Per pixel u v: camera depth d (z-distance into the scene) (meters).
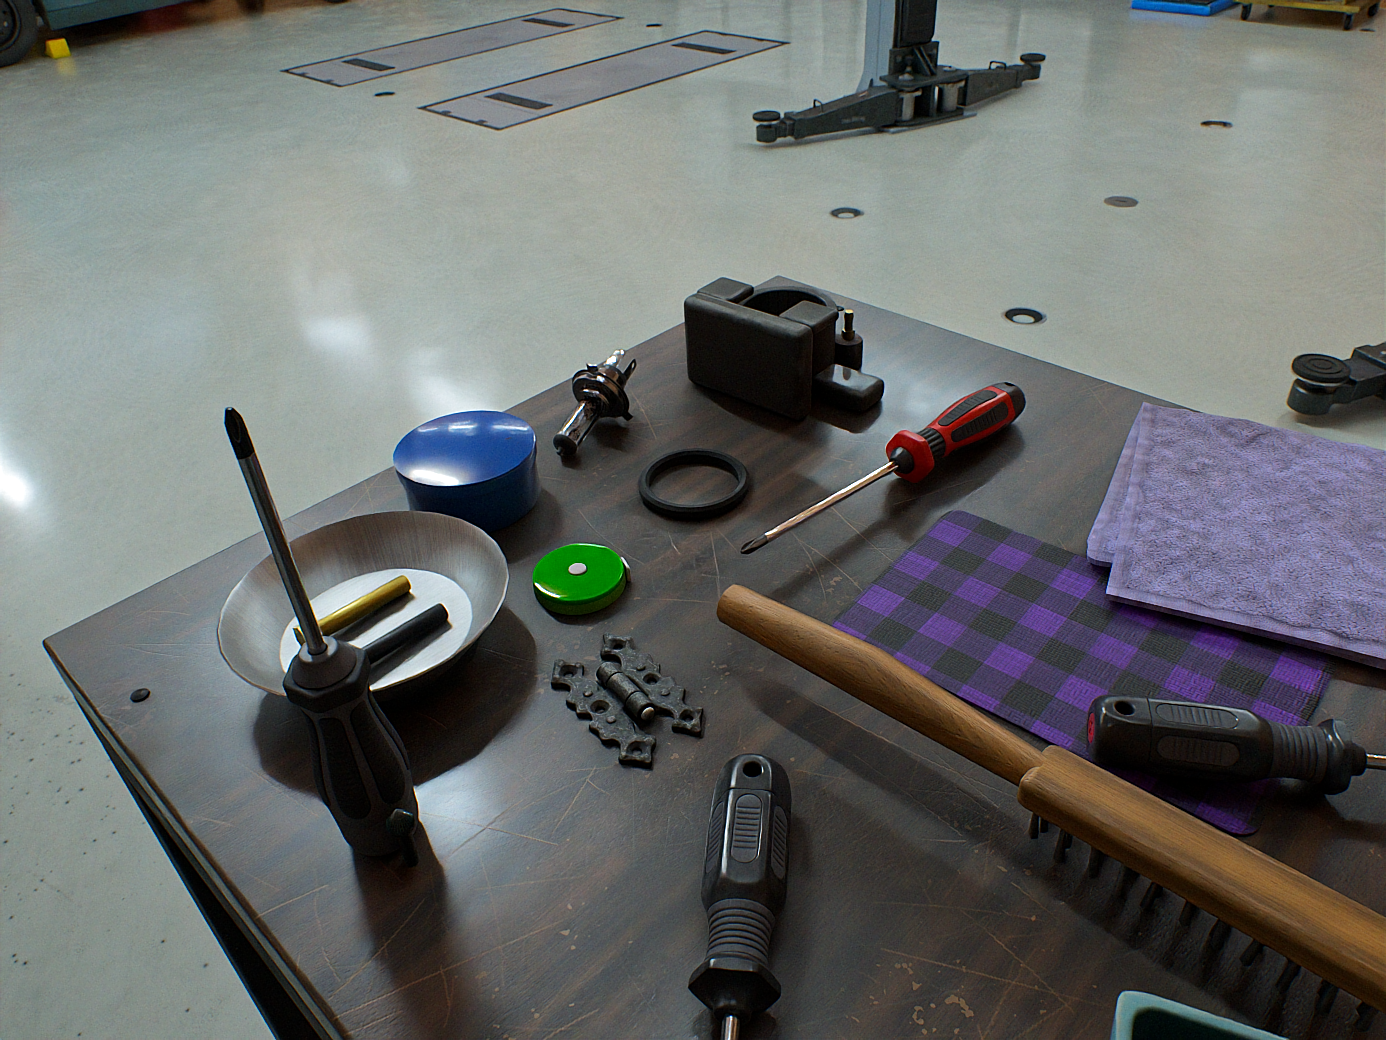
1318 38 5.404
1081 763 0.391
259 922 0.397
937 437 0.609
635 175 4.100
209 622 0.542
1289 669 0.477
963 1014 0.355
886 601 0.528
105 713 0.491
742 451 0.652
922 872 0.401
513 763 0.455
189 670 0.513
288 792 0.447
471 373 2.799
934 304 3.015
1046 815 0.384
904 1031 0.351
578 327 3.001
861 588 0.540
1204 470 0.584
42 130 5.087
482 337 2.976
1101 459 0.626
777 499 0.608
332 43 6.483
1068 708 0.464
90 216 4.002
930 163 4.052
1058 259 3.238
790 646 0.451
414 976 0.376
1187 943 0.372
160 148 4.730
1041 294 3.037
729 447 0.657
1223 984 0.360
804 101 4.872
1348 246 3.216
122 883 1.535
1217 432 0.613
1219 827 0.410
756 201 3.792
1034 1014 0.354
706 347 0.696
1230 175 3.784
